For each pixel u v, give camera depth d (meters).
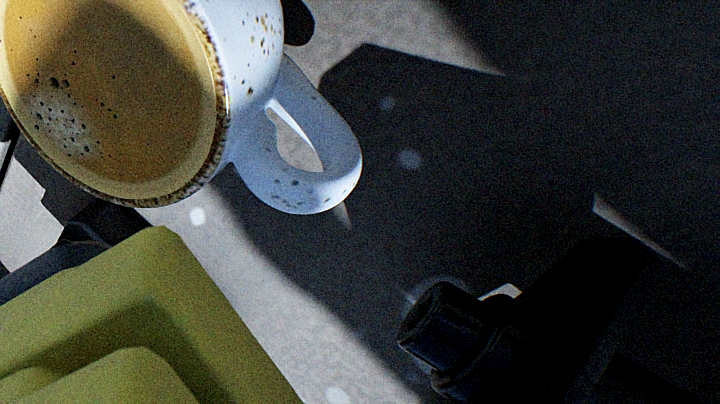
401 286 0.179
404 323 0.147
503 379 0.128
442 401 0.157
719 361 0.138
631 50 0.123
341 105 0.166
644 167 0.130
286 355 0.221
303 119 0.150
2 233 0.306
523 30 0.133
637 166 0.131
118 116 0.154
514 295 0.160
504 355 0.128
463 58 0.142
